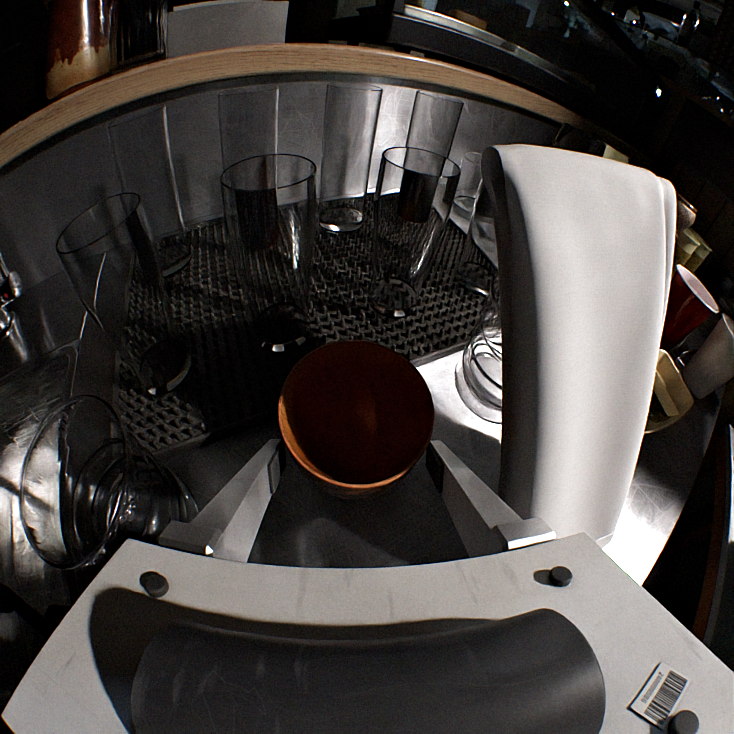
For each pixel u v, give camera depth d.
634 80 0.532
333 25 0.374
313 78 0.295
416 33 0.287
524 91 0.424
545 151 0.098
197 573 0.052
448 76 0.356
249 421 0.204
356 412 0.223
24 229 0.160
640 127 0.625
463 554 0.193
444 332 0.306
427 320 0.311
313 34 1.908
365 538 0.187
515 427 0.133
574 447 0.138
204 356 0.226
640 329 0.129
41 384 0.180
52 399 0.201
